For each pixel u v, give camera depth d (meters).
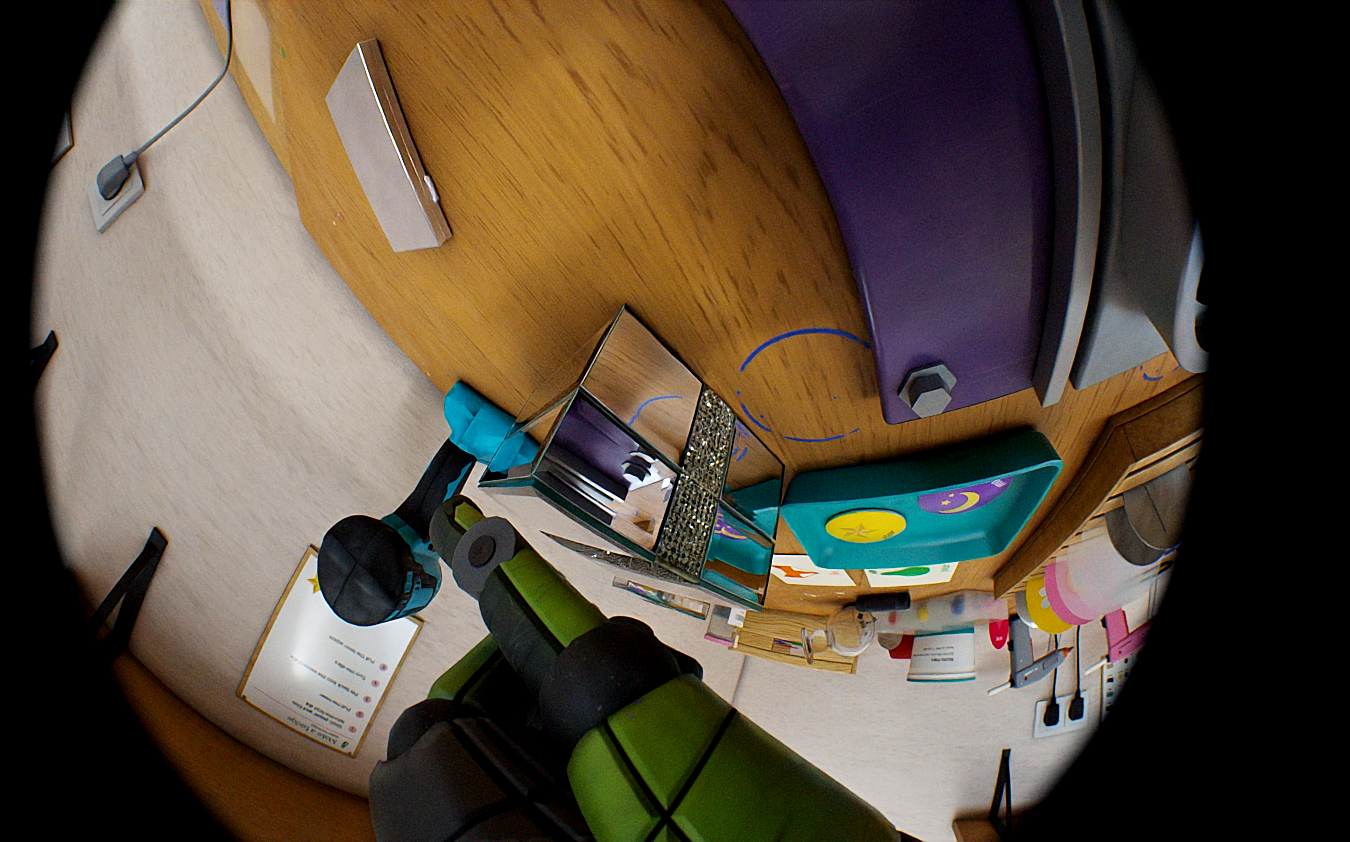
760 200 0.075
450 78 0.082
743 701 0.580
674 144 0.075
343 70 0.078
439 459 0.220
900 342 0.066
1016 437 0.061
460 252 0.145
